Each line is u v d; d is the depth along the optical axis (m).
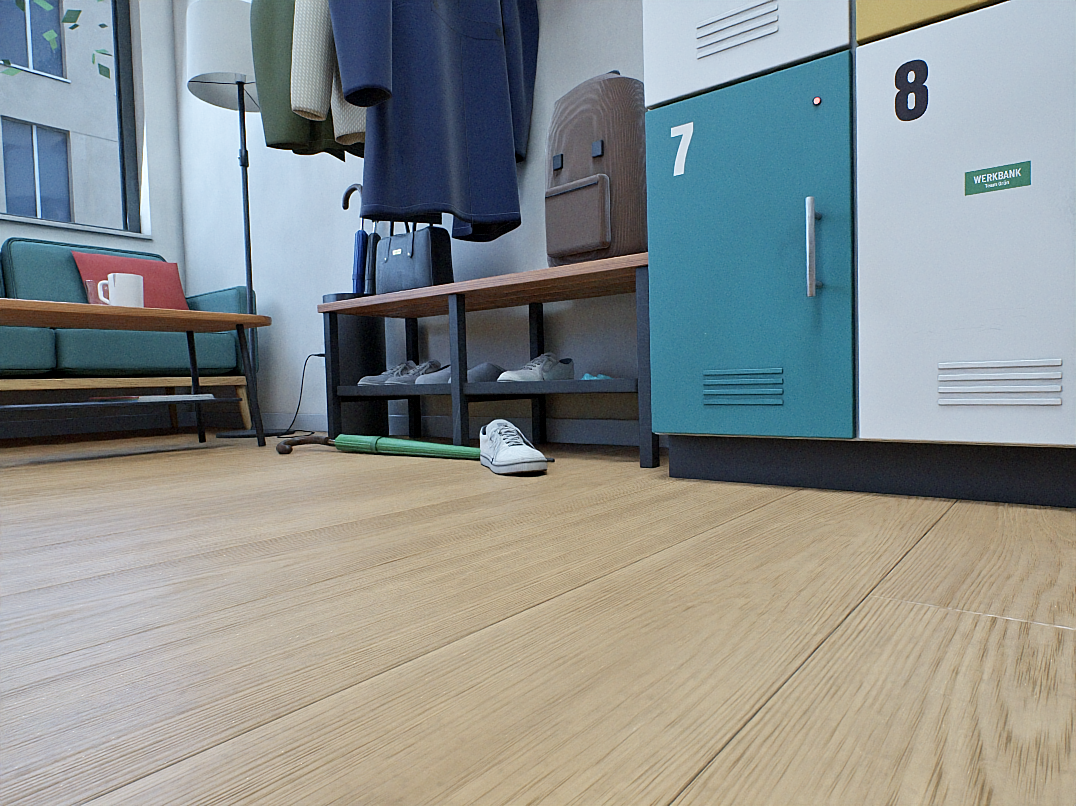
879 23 0.929
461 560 0.690
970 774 0.303
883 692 0.382
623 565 0.655
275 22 1.753
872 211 0.945
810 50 0.987
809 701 0.374
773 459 1.100
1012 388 0.853
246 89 2.713
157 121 3.250
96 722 0.372
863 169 0.950
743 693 0.386
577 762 0.321
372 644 0.473
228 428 3.079
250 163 2.922
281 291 2.817
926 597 0.540
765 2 1.022
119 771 0.324
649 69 1.150
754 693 0.385
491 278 1.575
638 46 1.725
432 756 0.329
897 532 0.759
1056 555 0.649
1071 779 0.297
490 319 2.090
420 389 1.778
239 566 0.690
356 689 0.404
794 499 0.974
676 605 0.537
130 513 1.006
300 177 2.692
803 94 0.996
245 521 0.922
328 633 0.497
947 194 0.889
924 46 0.897
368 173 1.595
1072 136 0.806
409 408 2.267
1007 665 0.413
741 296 1.069
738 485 1.110
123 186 3.251
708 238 1.099
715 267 1.094
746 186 1.055
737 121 1.059
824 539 0.736
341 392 1.996
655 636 0.474
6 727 0.370
